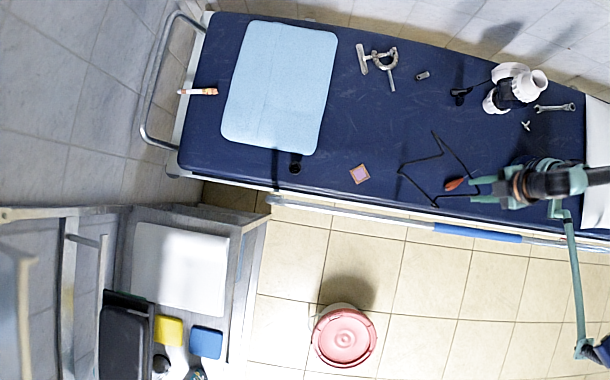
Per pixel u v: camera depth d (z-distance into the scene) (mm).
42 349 644
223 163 1119
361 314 1643
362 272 1906
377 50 1143
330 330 1655
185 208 1412
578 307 747
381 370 1881
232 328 1392
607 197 1036
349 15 1251
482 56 1334
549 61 1195
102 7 715
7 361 289
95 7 688
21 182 568
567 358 1893
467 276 1916
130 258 1045
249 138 1043
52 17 555
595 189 1054
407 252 1914
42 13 522
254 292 1736
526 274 1919
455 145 1132
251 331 1883
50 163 657
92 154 826
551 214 959
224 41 1138
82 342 831
